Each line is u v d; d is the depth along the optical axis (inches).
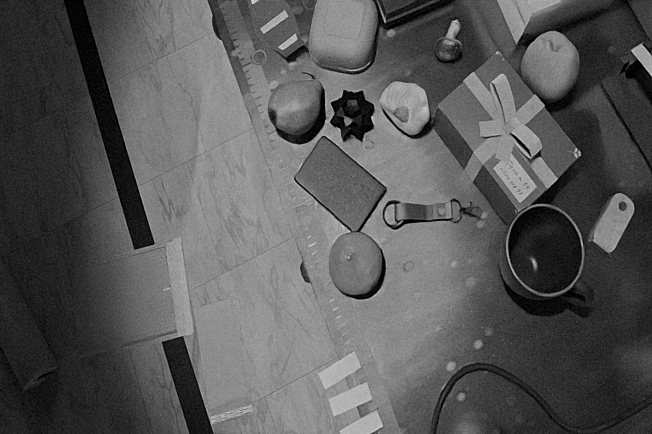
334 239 29.83
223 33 32.84
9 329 62.34
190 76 72.54
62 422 63.12
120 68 73.14
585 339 28.24
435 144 30.87
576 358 28.04
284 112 29.05
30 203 69.27
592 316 28.49
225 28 32.91
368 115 30.57
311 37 31.13
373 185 30.01
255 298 65.73
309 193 30.07
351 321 28.82
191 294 66.06
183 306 65.51
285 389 63.28
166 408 63.17
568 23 32.17
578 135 30.75
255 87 31.98
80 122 71.56
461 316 28.71
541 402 27.33
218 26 32.96
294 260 66.61
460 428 27.47
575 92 31.34
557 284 26.80
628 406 27.42
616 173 30.18
